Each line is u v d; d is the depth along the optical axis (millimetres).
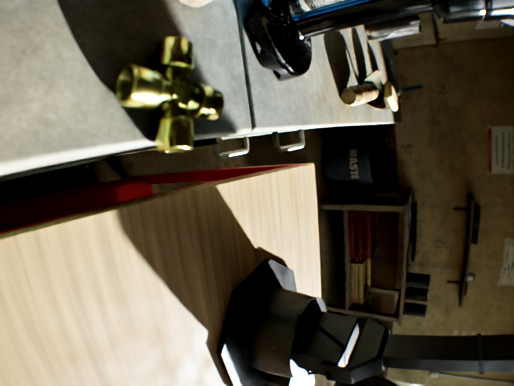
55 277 179
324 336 351
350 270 2567
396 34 634
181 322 284
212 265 326
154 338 254
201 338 308
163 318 264
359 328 377
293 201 494
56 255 181
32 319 161
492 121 1915
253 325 362
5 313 145
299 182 513
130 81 135
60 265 183
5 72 87
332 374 304
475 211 2013
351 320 368
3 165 90
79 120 118
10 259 152
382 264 2825
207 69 189
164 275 268
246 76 231
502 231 2053
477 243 2213
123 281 229
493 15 148
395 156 2496
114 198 771
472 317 2350
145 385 239
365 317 367
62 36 105
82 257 199
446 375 2603
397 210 2095
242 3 220
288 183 478
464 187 2189
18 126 94
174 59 141
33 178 686
